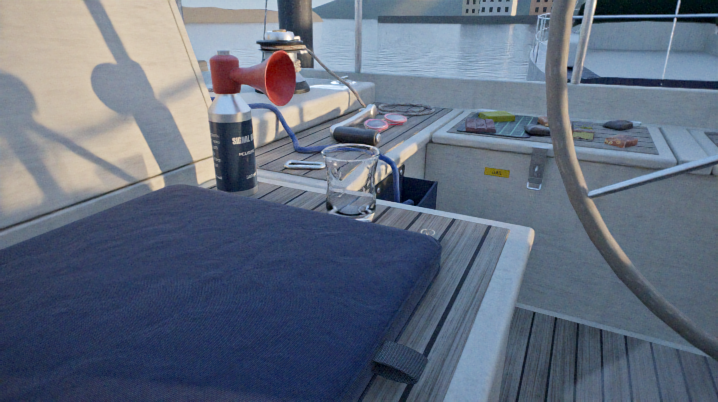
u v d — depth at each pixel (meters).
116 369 0.304
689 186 0.943
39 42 0.582
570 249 1.093
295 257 0.444
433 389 0.350
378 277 0.420
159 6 0.746
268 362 0.312
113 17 0.674
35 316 0.359
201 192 0.623
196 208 0.561
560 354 1.009
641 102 1.234
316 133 1.117
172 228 0.506
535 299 1.177
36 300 0.380
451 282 0.490
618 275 0.657
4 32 0.551
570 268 1.109
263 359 0.315
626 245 1.034
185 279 0.405
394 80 1.518
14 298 0.384
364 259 0.450
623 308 1.086
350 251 0.463
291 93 0.662
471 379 0.364
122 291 0.389
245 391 0.290
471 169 1.133
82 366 0.307
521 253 0.559
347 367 0.317
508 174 1.096
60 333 0.339
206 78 1.619
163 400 0.281
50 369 0.307
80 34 0.628
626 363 0.987
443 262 0.530
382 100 1.562
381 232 0.512
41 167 0.565
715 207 0.936
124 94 0.672
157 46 0.733
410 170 1.084
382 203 0.707
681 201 0.958
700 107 1.183
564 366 0.975
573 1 0.570
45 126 0.575
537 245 1.125
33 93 0.568
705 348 0.637
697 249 0.976
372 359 0.336
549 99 0.617
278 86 0.660
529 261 1.148
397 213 0.662
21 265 0.438
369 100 1.458
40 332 0.340
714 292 0.990
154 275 0.413
